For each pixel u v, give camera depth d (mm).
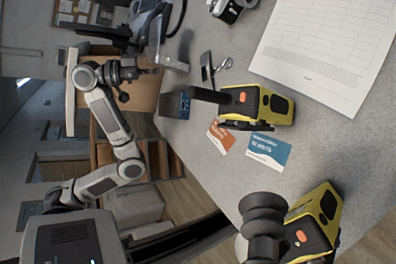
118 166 463
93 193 470
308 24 207
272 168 272
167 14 603
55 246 284
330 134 197
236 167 340
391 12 111
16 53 1707
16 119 2971
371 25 135
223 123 197
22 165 2084
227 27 360
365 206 150
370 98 152
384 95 138
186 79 502
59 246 289
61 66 2204
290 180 244
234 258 1174
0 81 2248
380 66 135
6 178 1731
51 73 2215
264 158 286
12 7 1381
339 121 187
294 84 235
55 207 383
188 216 1736
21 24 1582
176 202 1952
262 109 167
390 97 132
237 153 339
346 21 161
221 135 377
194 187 1653
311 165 218
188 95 154
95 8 2110
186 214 1769
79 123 4114
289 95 249
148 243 557
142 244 547
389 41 121
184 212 1803
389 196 127
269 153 278
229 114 185
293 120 244
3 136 2354
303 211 125
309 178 219
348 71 169
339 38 173
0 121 2385
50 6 1711
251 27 305
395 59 122
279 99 189
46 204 405
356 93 163
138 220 2039
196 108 457
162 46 662
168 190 2124
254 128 177
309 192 202
